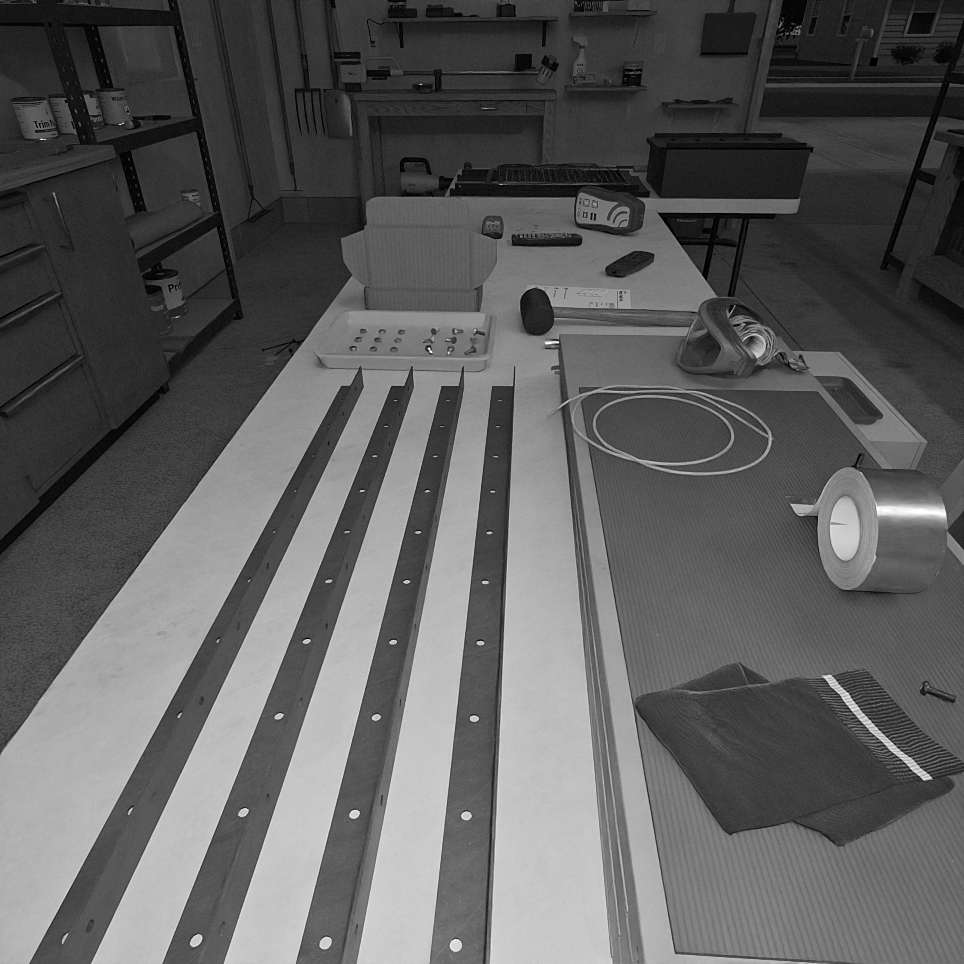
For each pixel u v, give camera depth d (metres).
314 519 0.717
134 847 0.412
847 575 0.470
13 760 0.480
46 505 2.044
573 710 0.512
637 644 0.445
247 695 0.526
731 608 0.473
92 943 0.373
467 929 0.384
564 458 0.816
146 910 0.397
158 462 2.267
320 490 0.762
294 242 4.674
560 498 0.745
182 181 3.583
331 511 0.728
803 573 0.503
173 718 0.504
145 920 0.392
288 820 0.442
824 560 0.507
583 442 0.672
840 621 0.461
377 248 1.154
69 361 2.050
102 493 2.116
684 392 0.750
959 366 2.864
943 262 3.337
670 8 4.215
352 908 0.364
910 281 3.515
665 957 0.297
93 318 2.130
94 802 0.453
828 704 0.396
